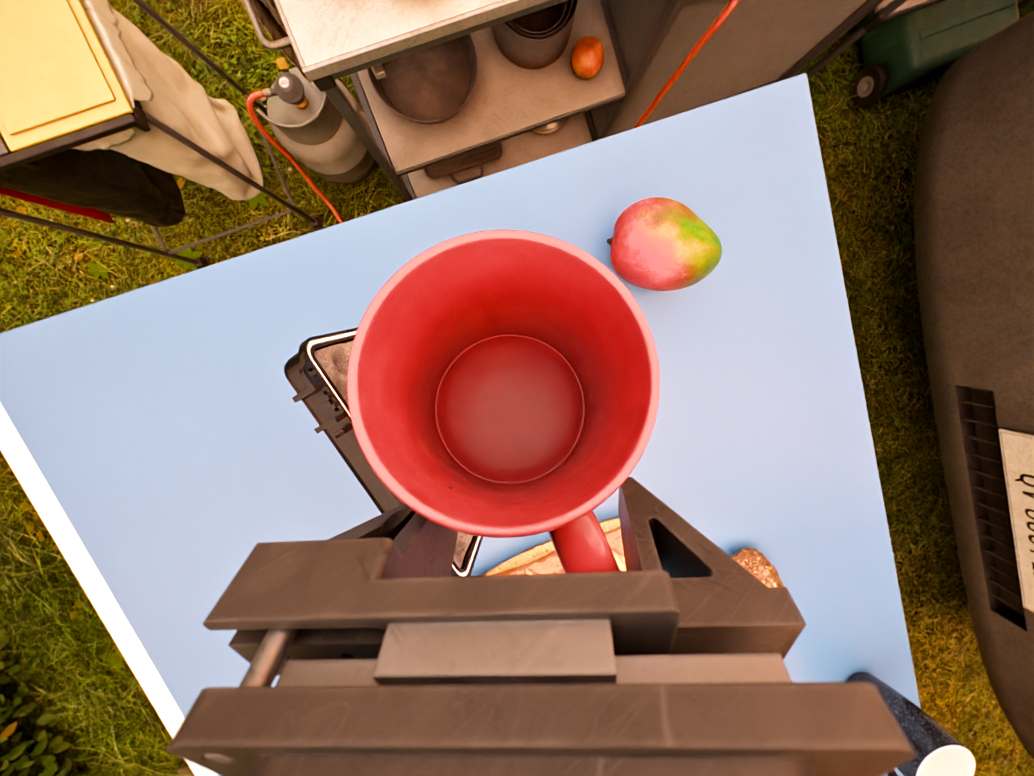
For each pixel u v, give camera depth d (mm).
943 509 1624
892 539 1635
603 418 147
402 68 857
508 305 155
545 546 516
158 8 1120
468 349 194
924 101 1371
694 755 52
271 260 448
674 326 497
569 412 190
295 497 492
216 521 489
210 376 462
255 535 495
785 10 826
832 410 532
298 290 455
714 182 474
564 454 187
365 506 501
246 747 55
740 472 535
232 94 1189
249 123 1197
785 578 567
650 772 51
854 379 528
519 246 108
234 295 450
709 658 64
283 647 71
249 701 59
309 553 80
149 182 945
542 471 185
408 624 69
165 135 752
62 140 623
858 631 591
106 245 1238
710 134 465
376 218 450
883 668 605
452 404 189
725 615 85
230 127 970
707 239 395
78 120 621
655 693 55
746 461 533
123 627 503
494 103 886
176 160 813
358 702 58
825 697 53
